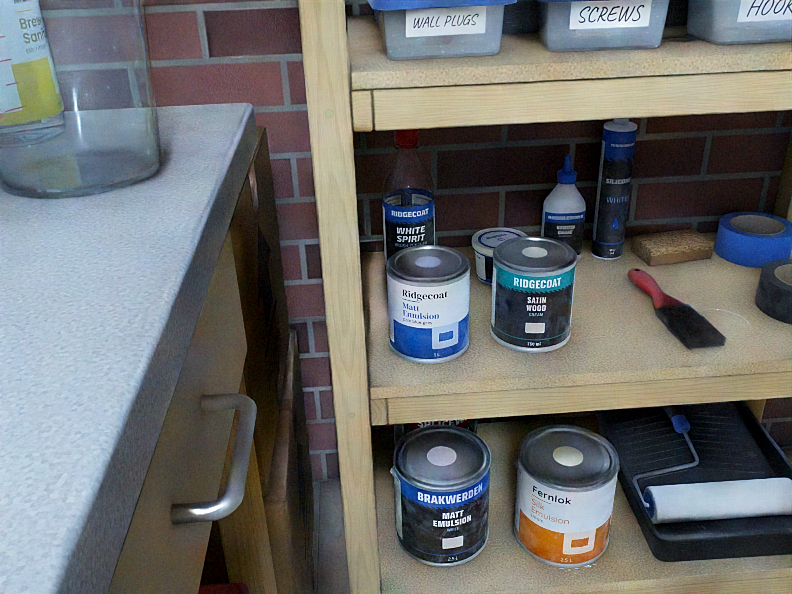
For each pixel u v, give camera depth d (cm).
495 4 75.4
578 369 94.1
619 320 104.4
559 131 119.6
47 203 44.1
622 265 119.4
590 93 76.9
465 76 75.1
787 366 94.8
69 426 25.1
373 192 122.3
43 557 20.1
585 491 107.1
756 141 122.6
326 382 139.1
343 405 93.0
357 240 82.8
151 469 35.3
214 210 44.3
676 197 126.3
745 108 78.8
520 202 124.9
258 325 92.5
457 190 123.1
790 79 77.7
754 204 127.9
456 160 120.7
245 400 46.3
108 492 23.8
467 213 125.1
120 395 26.7
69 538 20.9
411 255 97.3
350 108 76.0
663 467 128.1
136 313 31.9
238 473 40.5
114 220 41.4
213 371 50.9
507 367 95.0
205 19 108.2
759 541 112.3
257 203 96.3
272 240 109.8
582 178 123.6
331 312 86.7
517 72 75.2
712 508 118.1
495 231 117.2
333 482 149.9
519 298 94.7
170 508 38.2
